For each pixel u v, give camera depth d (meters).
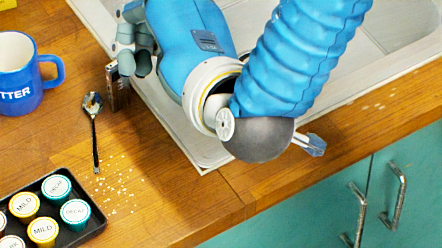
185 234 1.508
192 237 1.517
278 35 1.140
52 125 1.612
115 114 1.621
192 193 1.544
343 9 1.095
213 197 1.540
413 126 1.626
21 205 1.498
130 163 1.573
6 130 1.609
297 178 1.556
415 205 1.867
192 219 1.521
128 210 1.531
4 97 1.584
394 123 1.605
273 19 1.146
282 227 1.676
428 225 1.953
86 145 1.591
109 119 1.616
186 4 1.382
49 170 1.569
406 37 1.833
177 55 1.316
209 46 1.343
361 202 1.674
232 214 1.530
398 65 1.659
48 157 1.581
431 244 2.019
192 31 1.351
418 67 1.661
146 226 1.516
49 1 1.746
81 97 1.639
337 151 1.579
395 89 1.639
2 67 1.636
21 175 1.565
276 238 1.690
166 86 1.321
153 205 1.534
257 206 1.551
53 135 1.602
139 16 1.417
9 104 1.596
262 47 1.168
